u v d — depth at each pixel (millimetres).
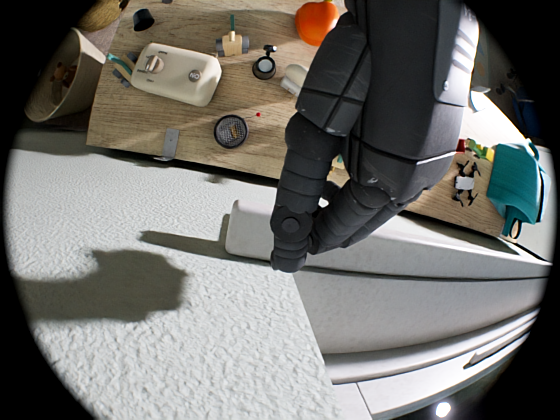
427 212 506
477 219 545
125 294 96
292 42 369
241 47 326
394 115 55
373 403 151
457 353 208
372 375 180
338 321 190
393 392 162
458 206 518
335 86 58
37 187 161
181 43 341
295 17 332
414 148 59
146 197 230
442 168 75
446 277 205
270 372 80
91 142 363
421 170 65
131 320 83
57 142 420
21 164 202
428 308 207
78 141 489
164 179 316
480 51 971
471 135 468
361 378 179
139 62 272
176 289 114
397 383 174
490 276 225
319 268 179
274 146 421
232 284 134
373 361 196
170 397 57
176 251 150
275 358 88
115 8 636
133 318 84
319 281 175
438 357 201
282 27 358
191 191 292
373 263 182
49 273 81
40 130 613
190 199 261
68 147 386
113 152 431
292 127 72
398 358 201
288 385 75
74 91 597
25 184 154
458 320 230
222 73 371
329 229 91
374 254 180
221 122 366
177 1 309
